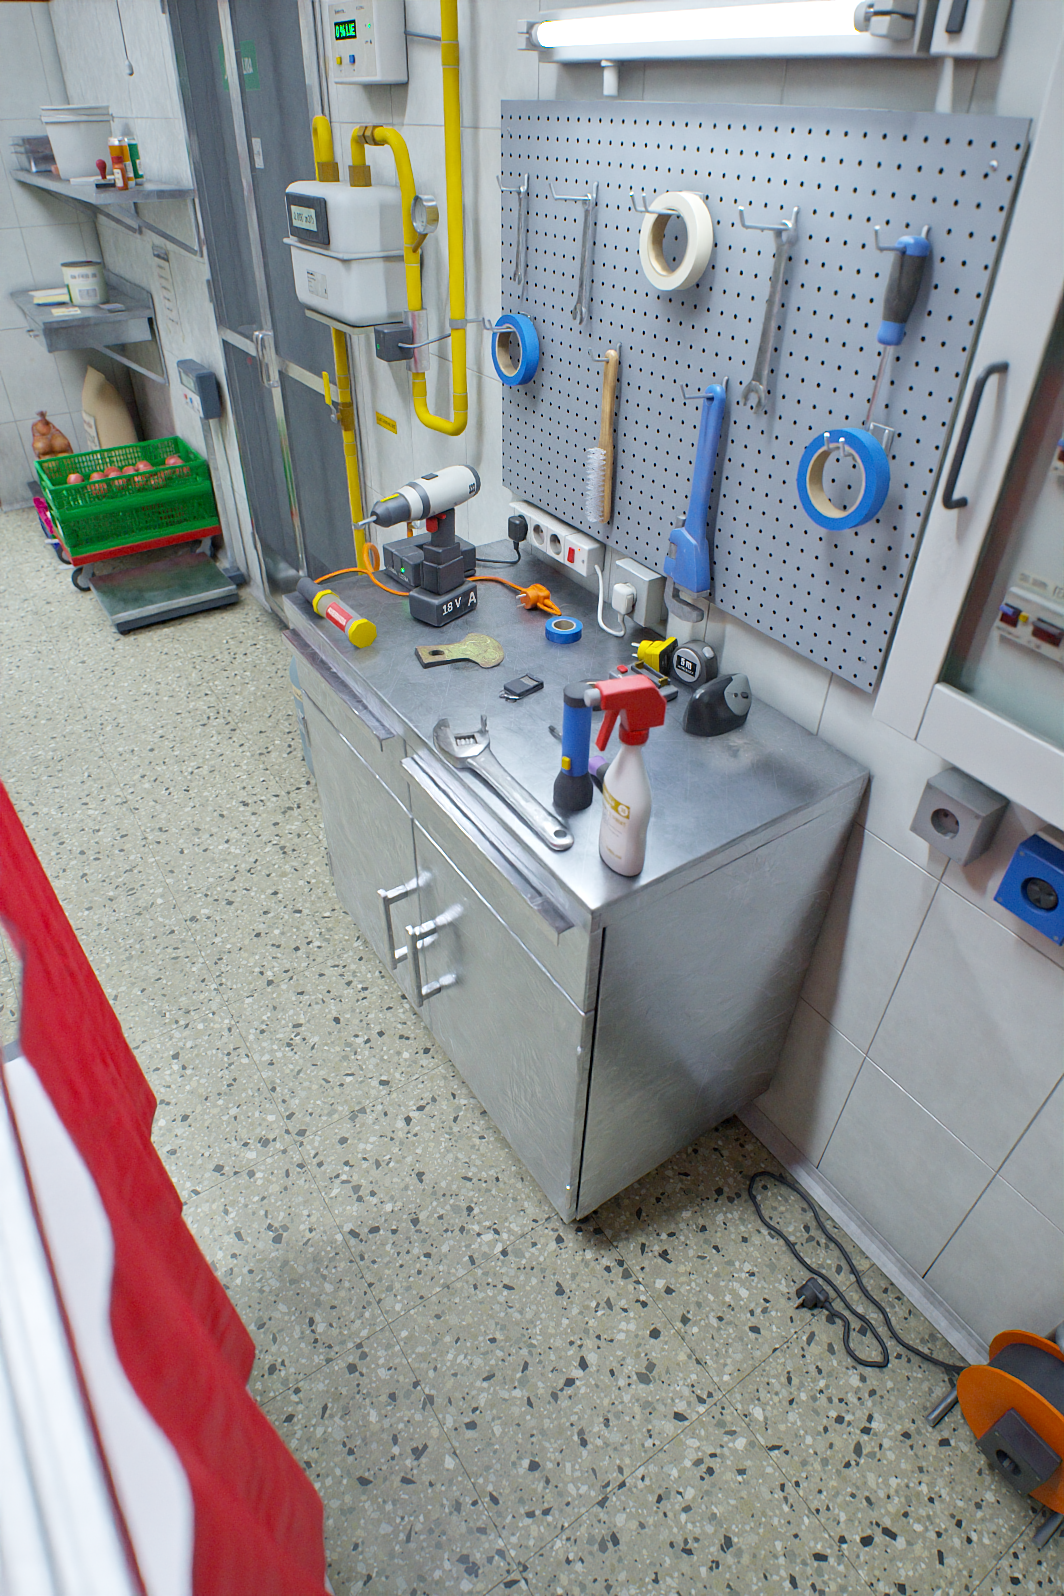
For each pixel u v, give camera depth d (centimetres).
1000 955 114.5
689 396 114.1
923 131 84.2
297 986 202.6
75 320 335.8
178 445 380.6
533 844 108.4
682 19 96.5
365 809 162.7
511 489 169.8
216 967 206.4
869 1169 153.0
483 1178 167.5
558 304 139.4
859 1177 156.2
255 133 233.8
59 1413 27.4
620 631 151.4
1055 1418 114.4
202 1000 198.8
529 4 125.0
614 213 122.5
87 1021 68.4
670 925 112.2
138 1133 77.8
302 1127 174.9
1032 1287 129.1
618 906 102.6
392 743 137.8
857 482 105.2
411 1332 145.7
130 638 327.8
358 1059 187.7
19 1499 25.5
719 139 103.9
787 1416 136.7
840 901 136.6
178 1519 68.3
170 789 258.0
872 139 88.7
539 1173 150.7
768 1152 172.7
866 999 139.2
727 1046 145.6
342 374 207.9
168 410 386.0
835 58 91.4
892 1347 144.8
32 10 335.5
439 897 144.3
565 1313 148.7
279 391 255.5
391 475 218.5
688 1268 154.9
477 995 145.3
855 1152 154.8
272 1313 147.4
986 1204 131.6
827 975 145.2
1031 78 77.0
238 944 212.1
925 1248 147.3
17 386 403.6
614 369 131.3
